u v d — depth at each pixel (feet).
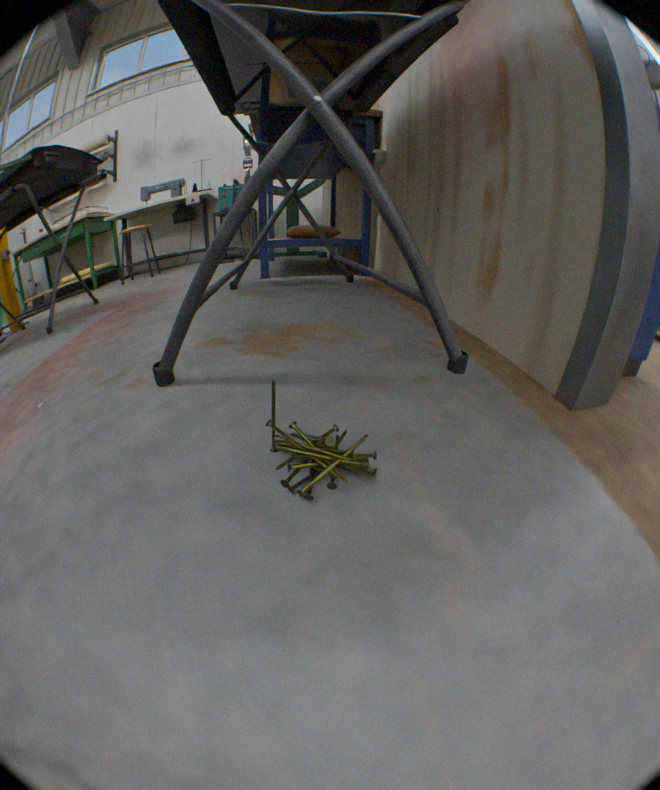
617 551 0.535
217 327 2.070
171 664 0.369
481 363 1.629
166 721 0.248
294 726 0.300
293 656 0.435
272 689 0.367
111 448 0.909
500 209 1.432
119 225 7.250
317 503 0.786
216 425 1.064
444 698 0.339
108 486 0.755
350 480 0.862
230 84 1.378
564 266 1.086
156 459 0.887
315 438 0.880
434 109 1.604
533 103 0.691
